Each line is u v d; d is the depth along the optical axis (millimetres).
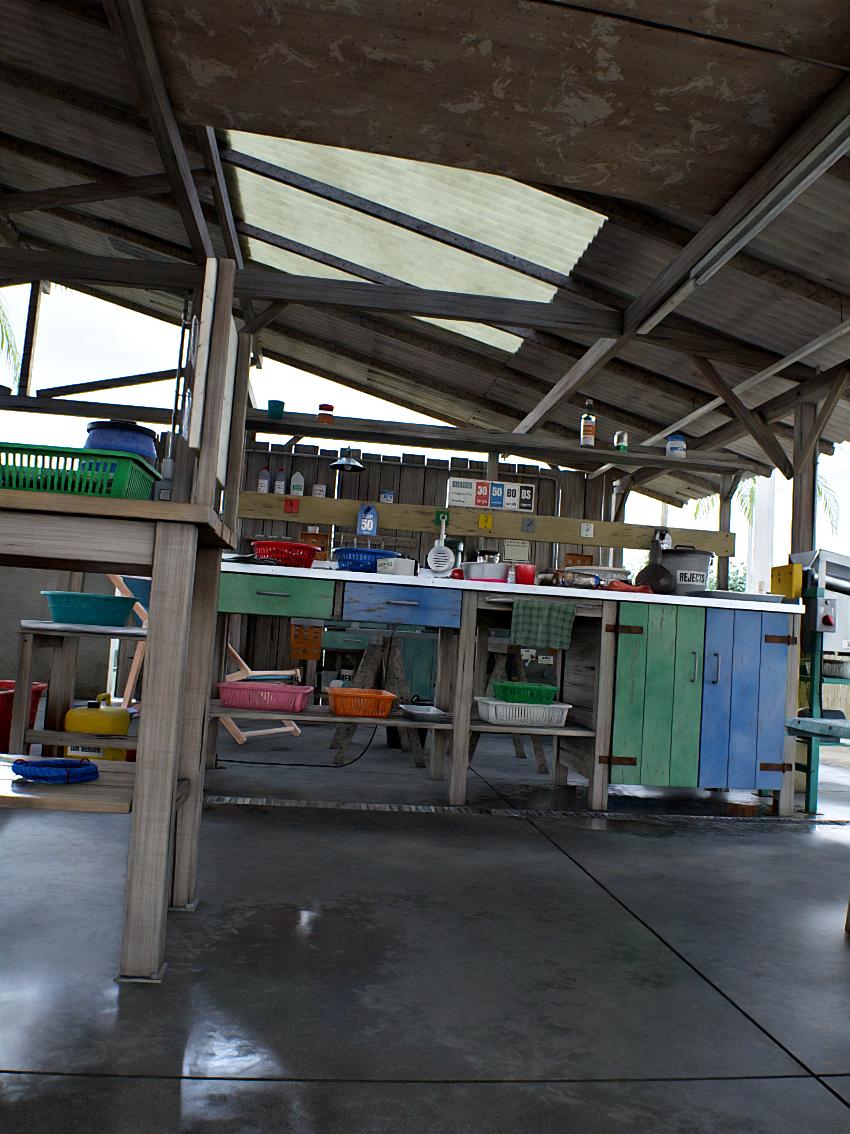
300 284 4039
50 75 3945
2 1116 1011
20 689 3117
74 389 6624
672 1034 1377
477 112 2776
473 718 3636
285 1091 1129
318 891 2049
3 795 1450
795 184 2683
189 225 3583
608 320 4213
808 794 3542
